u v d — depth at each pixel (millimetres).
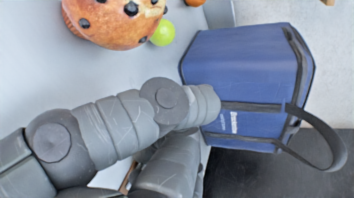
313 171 443
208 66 248
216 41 294
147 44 197
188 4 298
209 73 253
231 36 295
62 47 99
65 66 103
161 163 51
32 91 80
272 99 230
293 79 192
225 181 574
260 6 363
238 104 267
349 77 368
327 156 447
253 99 247
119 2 69
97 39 82
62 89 102
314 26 328
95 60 129
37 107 84
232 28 324
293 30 237
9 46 63
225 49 259
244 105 262
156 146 99
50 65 92
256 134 315
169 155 56
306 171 458
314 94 497
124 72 163
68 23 95
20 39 69
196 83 279
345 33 286
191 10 333
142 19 86
